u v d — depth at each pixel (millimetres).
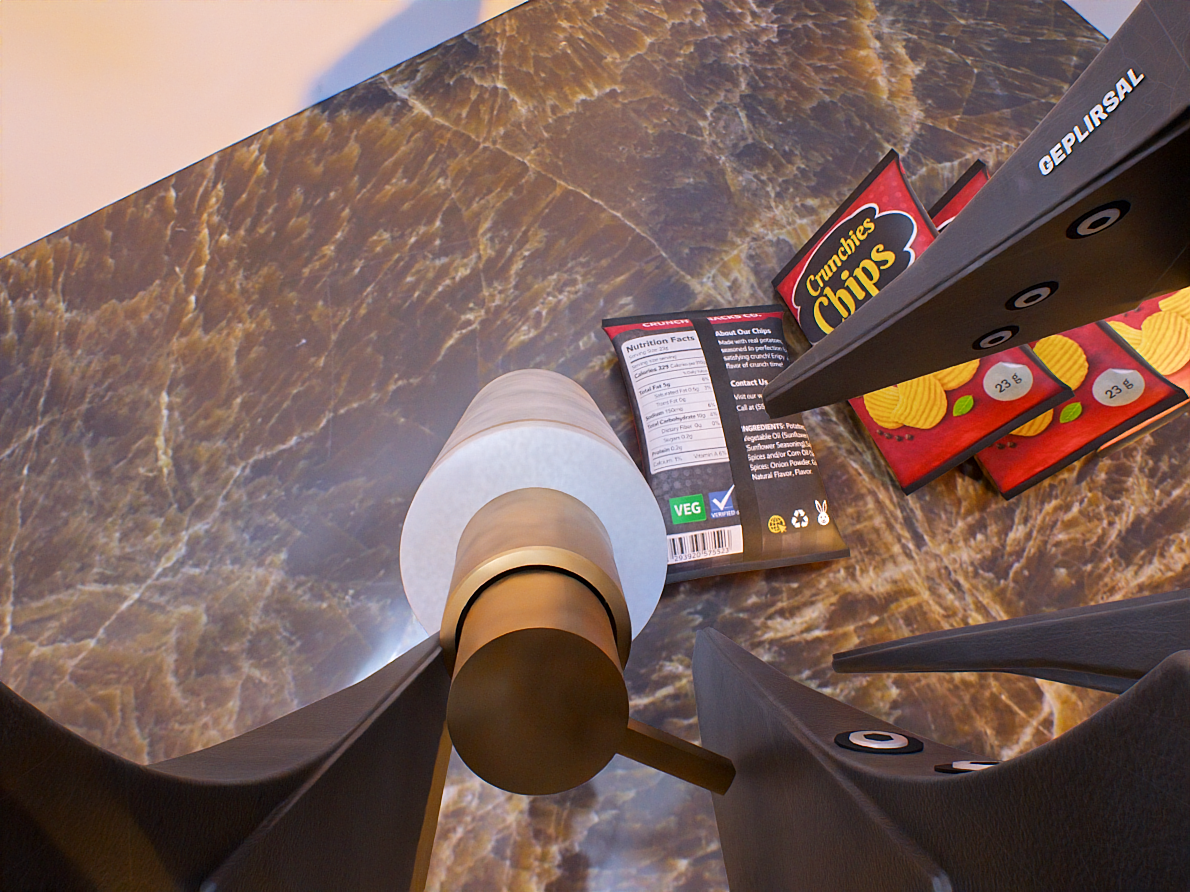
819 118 608
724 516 457
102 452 493
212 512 484
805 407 160
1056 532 503
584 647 104
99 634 457
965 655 117
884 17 647
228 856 58
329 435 504
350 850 83
